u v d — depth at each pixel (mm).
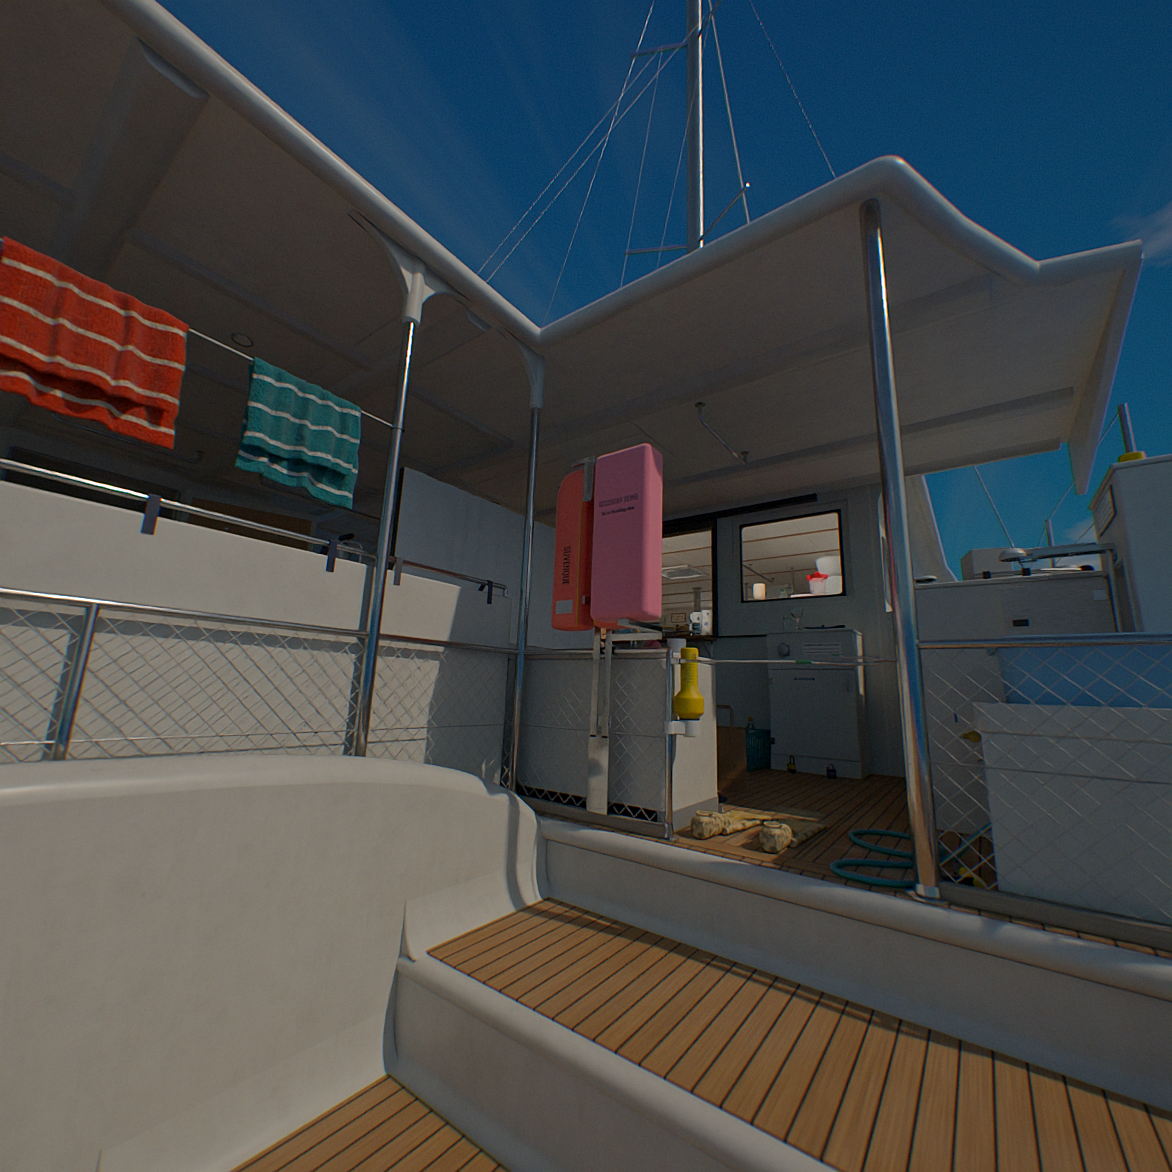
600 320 2242
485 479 4032
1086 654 1255
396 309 2239
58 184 1719
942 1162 828
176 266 2015
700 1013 1193
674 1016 1178
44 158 1637
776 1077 1000
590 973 1345
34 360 1117
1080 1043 1058
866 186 1620
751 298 2104
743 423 3067
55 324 1152
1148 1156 853
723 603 4274
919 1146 856
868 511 3744
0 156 1622
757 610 4094
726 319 2227
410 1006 1368
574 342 2409
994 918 1171
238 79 1425
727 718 4079
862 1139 866
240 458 1445
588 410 2988
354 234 1873
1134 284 1928
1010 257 1871
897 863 1492
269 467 1510
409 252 1942
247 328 2396
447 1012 1289
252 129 1528
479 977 1307
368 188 1726
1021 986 1124
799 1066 1032
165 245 1945
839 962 1326
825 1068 1030
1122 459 1557
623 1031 1119
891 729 3417
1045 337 2264
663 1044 1083
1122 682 1213
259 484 4308
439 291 2044
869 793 2692
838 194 1658
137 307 1267
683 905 1588
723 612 4259
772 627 4000
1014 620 1887
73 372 1167
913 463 3498
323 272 2052
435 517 2997
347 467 1675
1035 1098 971
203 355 2609
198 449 3688
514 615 3430
